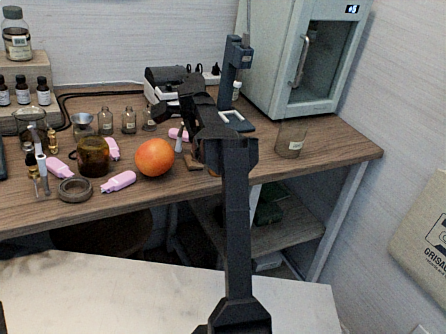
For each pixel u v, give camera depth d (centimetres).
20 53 108.8
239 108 138.8
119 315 76.7
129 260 87.9
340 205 146.1
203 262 176.9
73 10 119.9
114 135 112.3
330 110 143.1
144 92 134.3
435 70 112.8
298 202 171.1
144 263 87.9
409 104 121.9
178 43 142.5
